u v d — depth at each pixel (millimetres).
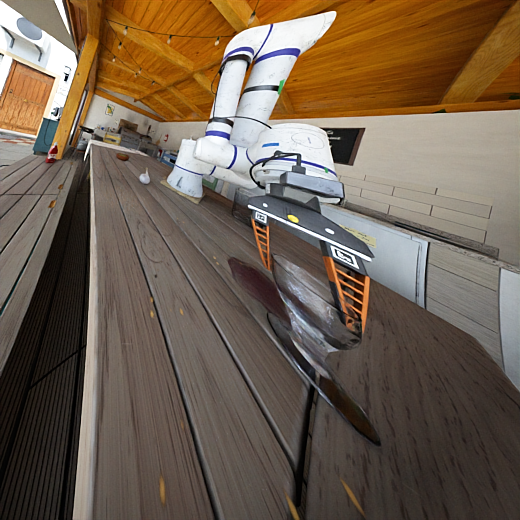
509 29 974
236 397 129
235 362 148
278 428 128
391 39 1168
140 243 233
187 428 110
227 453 111
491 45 1032
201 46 1640
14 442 410
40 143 2241
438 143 1267
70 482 398
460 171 1204
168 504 94
